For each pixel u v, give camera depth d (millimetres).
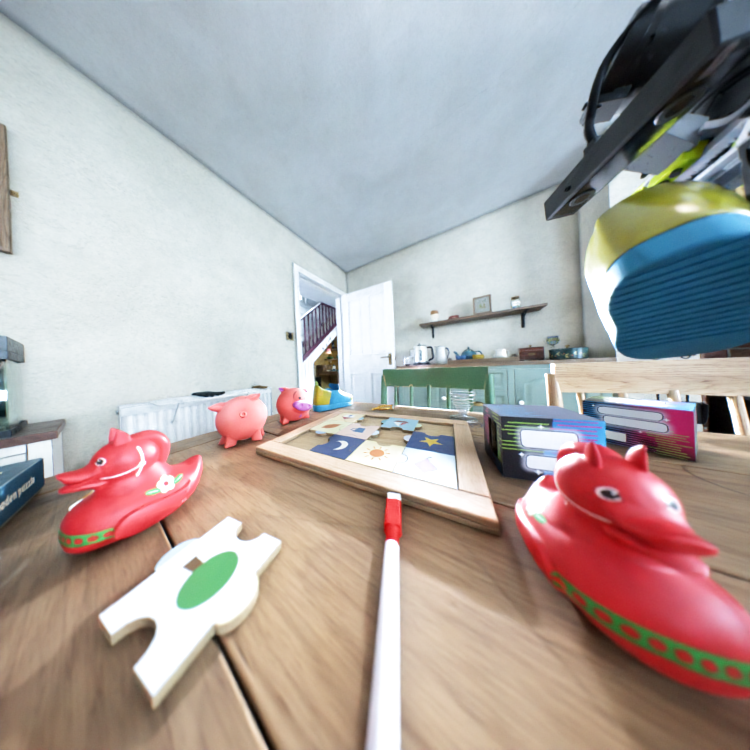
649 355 171
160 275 1021
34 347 714
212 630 91
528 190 1504
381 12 717
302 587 110
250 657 84
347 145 1143
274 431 393
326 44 783
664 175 152
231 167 1236
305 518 161
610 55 156
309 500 183
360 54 812
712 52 101
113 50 774
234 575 113
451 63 847
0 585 119
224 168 1240
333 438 313
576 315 1426
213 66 826
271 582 114
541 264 1527
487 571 114
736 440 264
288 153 1171
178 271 1087
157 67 821
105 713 72
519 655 81
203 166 1215
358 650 85
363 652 84
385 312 2182
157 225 1018
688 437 219
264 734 68
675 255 104
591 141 172
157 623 93
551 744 62
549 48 818
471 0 701
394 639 81
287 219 1684
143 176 980
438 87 919
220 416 314
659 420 235
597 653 81
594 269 148
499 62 851
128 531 138
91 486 137
